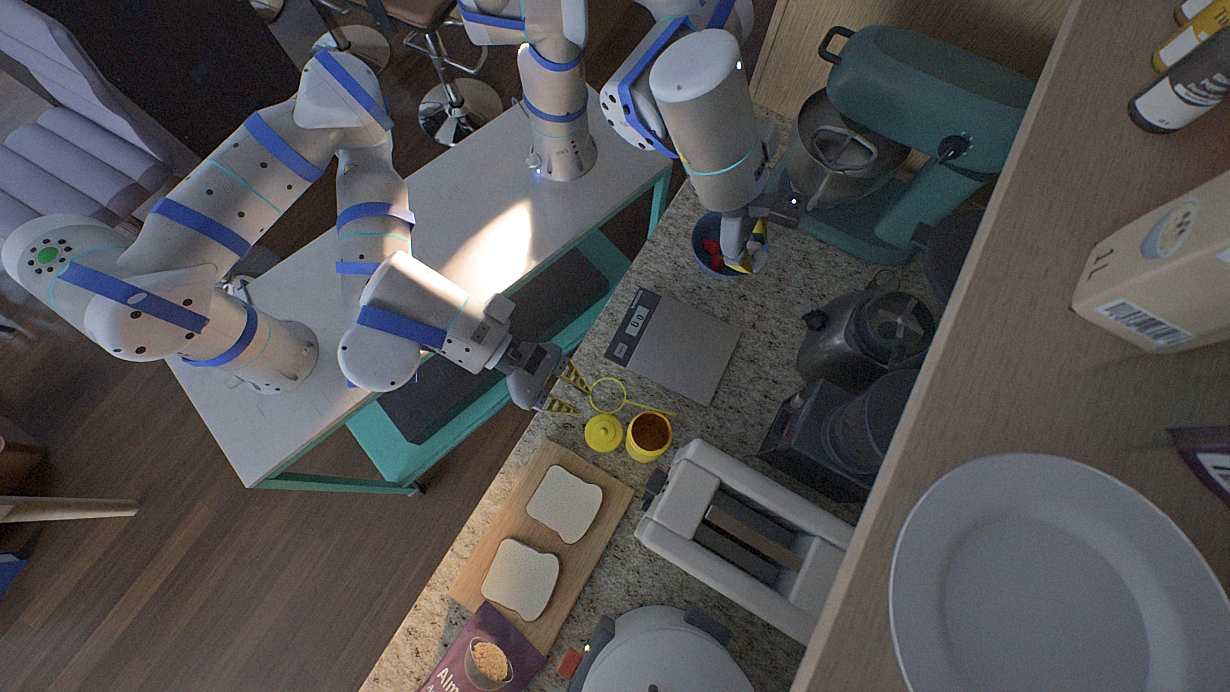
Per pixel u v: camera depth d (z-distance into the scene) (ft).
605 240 5.880
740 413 2.944
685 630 2.085
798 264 3.249
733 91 1.656
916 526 0.968
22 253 1.925
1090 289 1.131
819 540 2.163
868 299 2.596
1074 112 1.354
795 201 2.103
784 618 2.066
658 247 3.286
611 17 7.692
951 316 1.184
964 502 0.986
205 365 2.684
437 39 6.137
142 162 4.362
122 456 5.801
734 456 2.866
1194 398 1.108
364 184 2.405
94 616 5.283
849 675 0.942
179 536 5.531
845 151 3.252
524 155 3.736
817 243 3.297
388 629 5.249
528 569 2.586
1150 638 0.943
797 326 3.115
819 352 2.731
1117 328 1.133
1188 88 1.211
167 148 4.443
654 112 1.871
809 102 2.966
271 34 6.333
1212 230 0.907
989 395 1.110
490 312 2.288
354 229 2.390
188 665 5.144
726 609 2.621
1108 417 1.095
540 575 2.577
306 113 2.166
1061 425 1.089
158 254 1.972
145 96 5.215
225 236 2.095
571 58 2.769
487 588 2.558
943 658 0.905
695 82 1.603
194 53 5.550
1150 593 0.953
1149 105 1.290
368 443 5.140
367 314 2.078
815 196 2.807
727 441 2.893
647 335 3.029
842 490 2.483
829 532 2.171
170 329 2.065
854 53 2.367
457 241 3.509
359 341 2.052
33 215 4.102
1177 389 1.115
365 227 2.392
